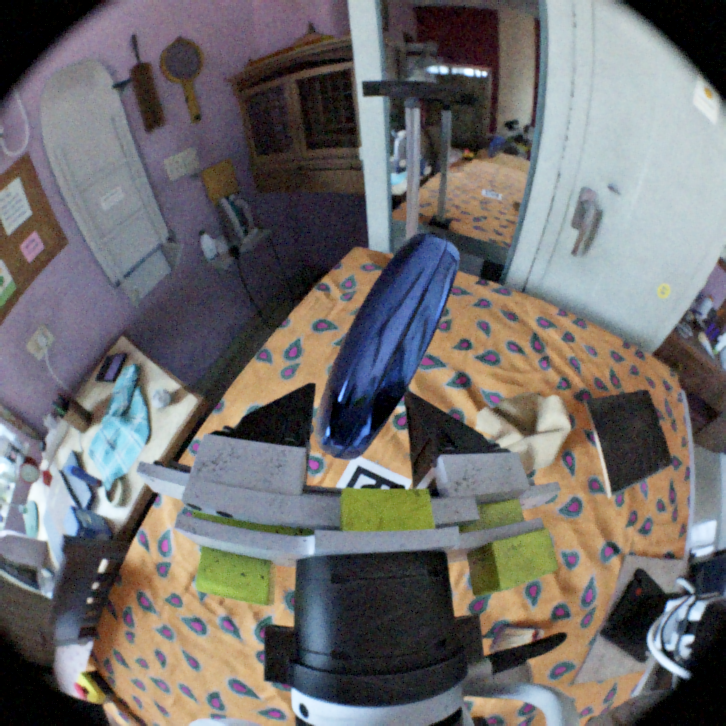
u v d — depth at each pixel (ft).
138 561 0.847
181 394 1.863
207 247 3.305
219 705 0.379
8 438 1.045
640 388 1.215
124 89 0.895
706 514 1.549
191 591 0.804
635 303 1.442
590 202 1.179
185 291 3.445
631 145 0.639
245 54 1.796
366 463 1.189
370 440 0.495
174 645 0.580
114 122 1.072
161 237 2.542
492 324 1.616
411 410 0.502
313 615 0.180
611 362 1.366
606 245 1.329
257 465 0.295
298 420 0.397
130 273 2.366
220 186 3.001
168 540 0.952
